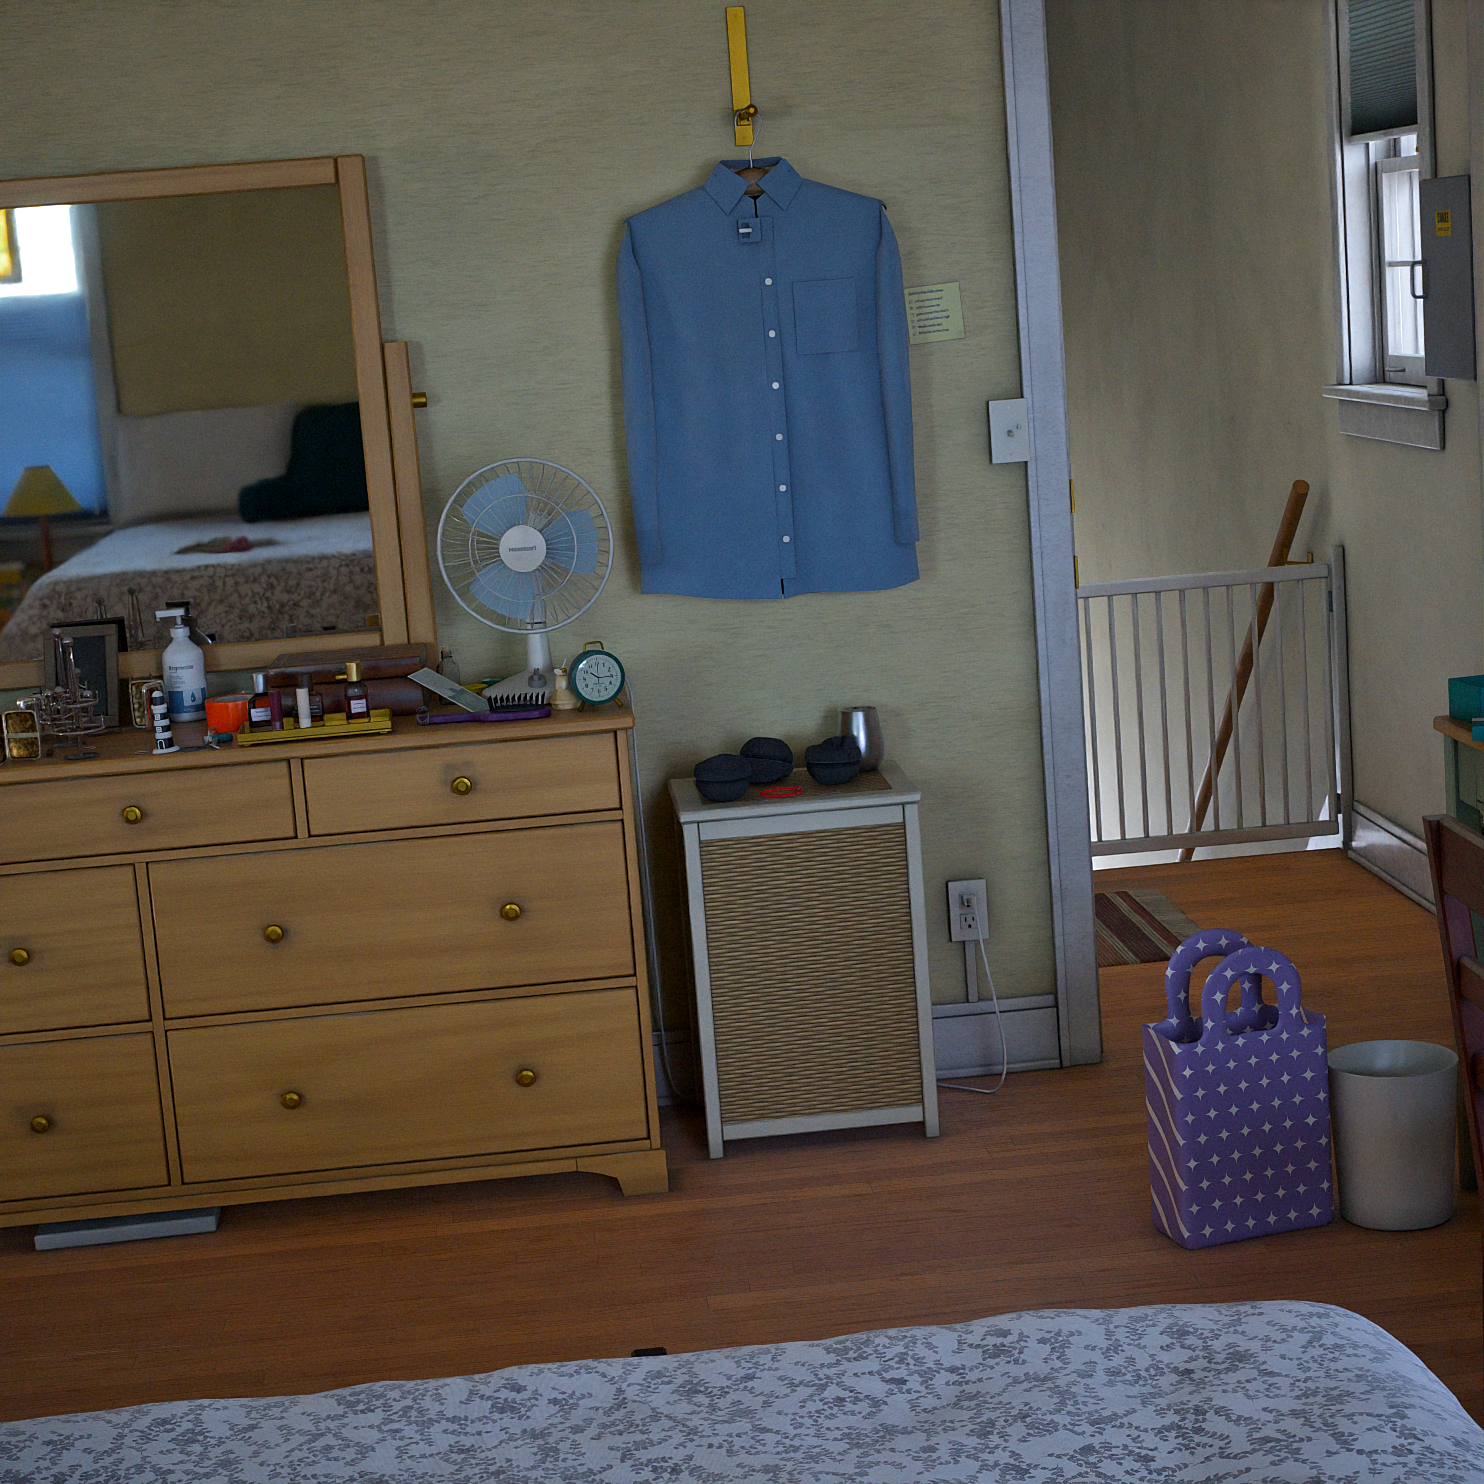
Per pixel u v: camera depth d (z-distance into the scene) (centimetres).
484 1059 467.4
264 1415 185.5
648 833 516.1
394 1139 468.3
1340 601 677.0
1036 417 507.8
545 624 478.0
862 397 493.6
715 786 481.5
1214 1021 423.0
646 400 489.6
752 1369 186.8
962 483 510.6
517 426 502.3
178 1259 458.3
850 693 515.1
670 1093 522.7
